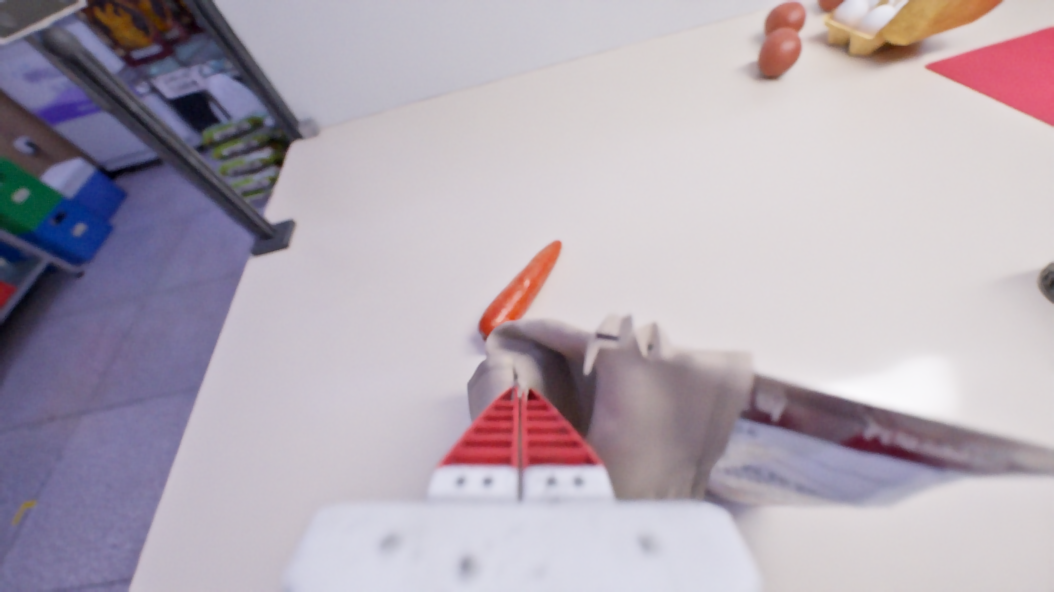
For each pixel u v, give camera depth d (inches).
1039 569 8.63
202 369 55.72
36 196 72.00
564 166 20.78
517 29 25.77
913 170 16.20
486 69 27.64
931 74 19.70
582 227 17.84
